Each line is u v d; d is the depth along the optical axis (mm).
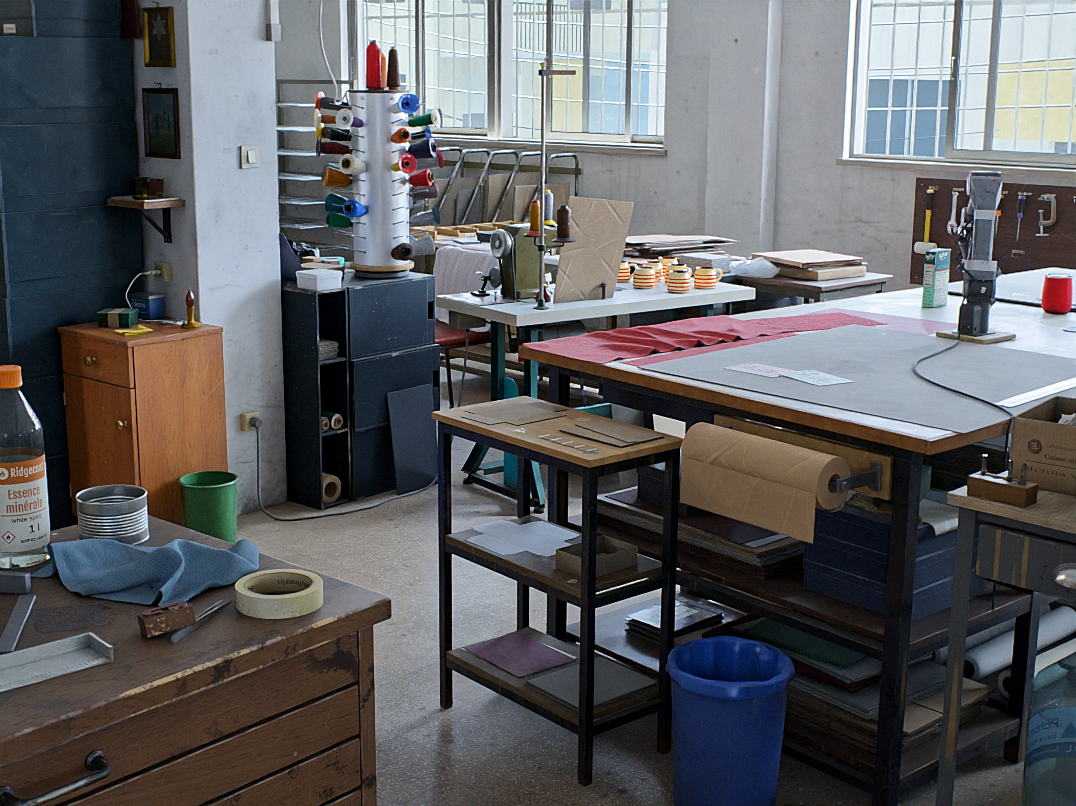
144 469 4799
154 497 4847
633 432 3355
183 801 1518
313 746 1653
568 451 3202
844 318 4234
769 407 3145
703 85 8037
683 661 3202
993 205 3840
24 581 1675
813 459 2928
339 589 1708
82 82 4882
